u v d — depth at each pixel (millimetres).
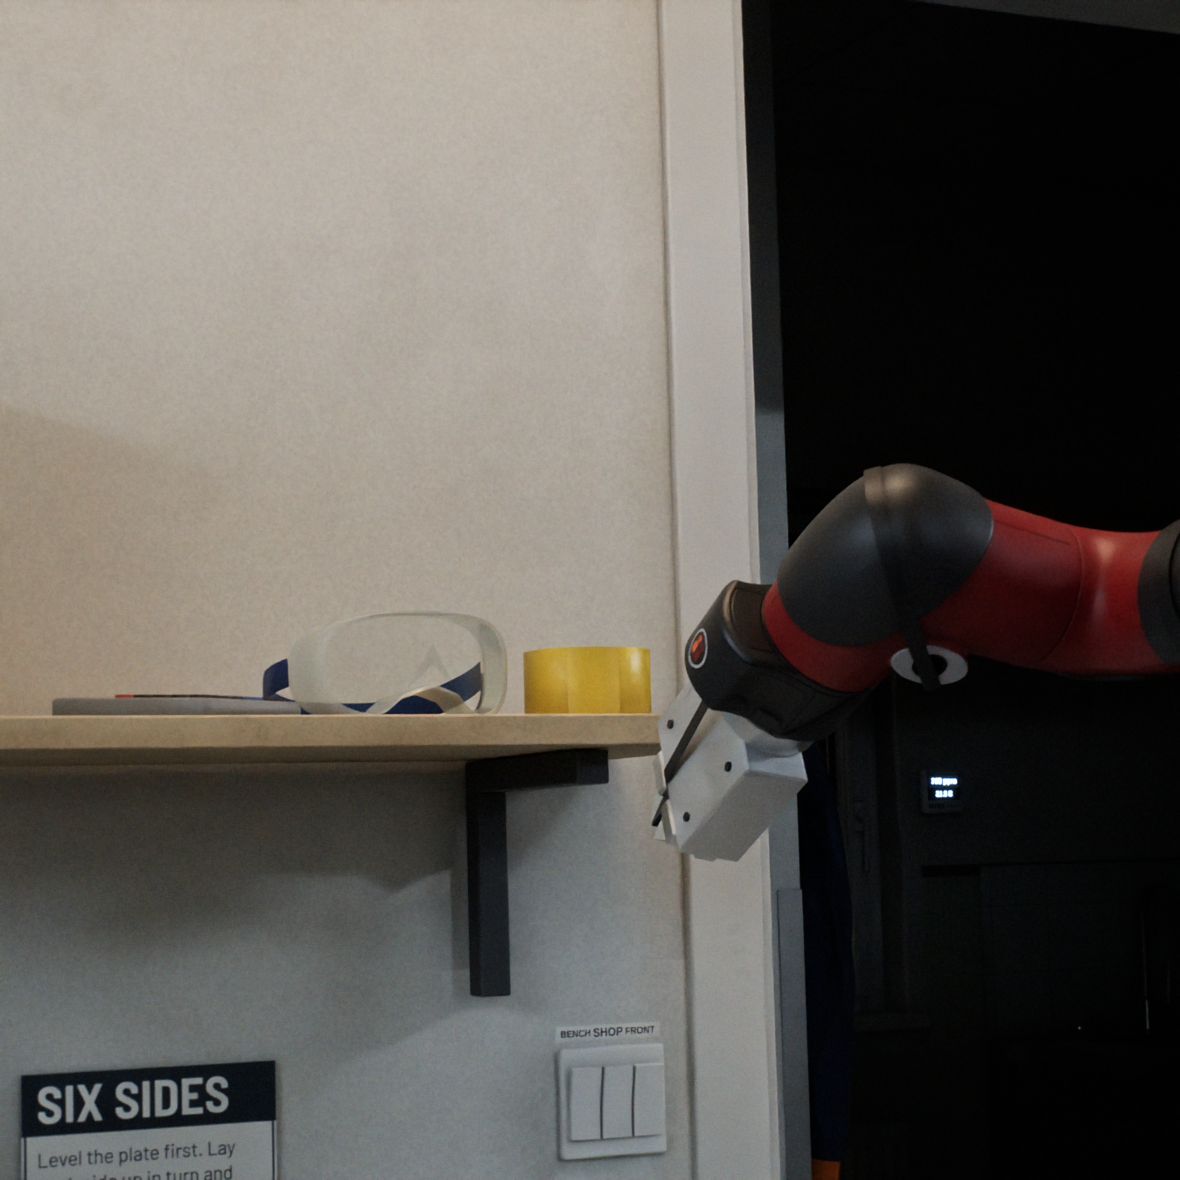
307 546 2020
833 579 1440
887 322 6012
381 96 2083
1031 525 1467
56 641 1934
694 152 2180
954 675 1479
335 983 1994
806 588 1457
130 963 1932
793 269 5925
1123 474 6238
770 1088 2131
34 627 1928
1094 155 6018
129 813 1943
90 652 1943
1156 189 6336
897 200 6056
